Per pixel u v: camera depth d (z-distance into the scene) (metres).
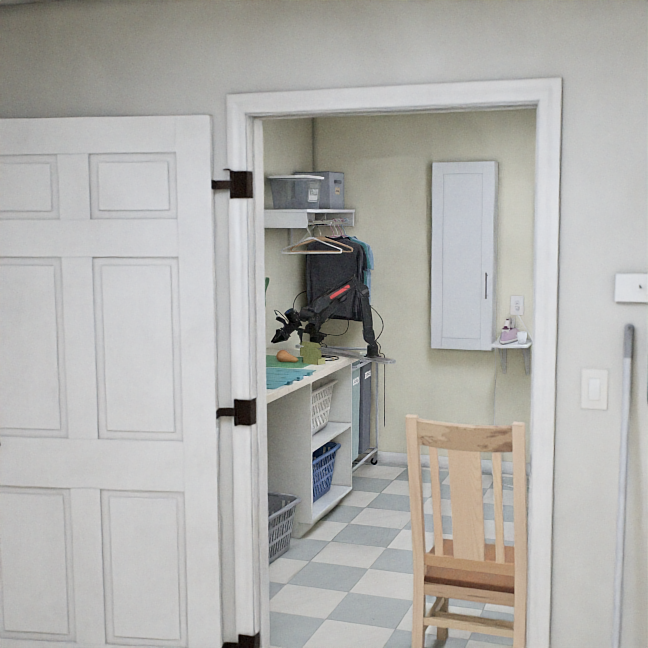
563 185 2.763
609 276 2.749
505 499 5.742
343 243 6.100
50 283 3.148
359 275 6.080
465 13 2.801
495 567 3.374
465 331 6.159
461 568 3.419
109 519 3.226
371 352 5.213
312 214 6.468
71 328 3.154
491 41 2.785
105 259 3.120
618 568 2.693
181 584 3.220
